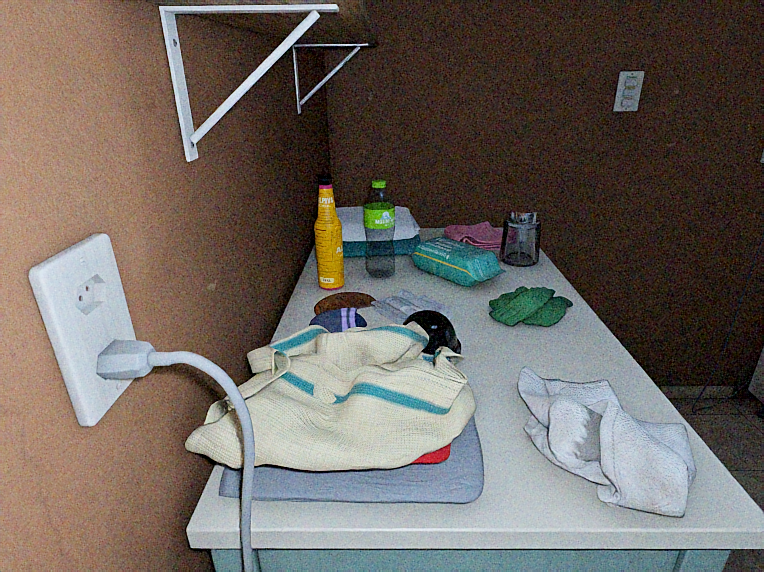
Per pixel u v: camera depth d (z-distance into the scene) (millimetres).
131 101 393
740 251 1764
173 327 466
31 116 284
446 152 1626
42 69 293
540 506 482
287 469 509
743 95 1545
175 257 471
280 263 912
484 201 1694
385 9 1453
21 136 276
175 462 469
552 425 501
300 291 964
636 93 1538
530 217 1037
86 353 319
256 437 465
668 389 2009
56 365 304
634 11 1450
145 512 412
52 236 301
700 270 1796
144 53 414
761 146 1610
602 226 1729
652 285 1823
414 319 716
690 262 1783
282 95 936
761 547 465
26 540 278
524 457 544
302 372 551
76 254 309
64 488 311
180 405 481
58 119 307
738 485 505
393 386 497
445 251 992
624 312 1871
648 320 1885
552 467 530
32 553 283
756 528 457
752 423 1893
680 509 444
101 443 350
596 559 503
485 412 616
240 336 671
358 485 485
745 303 1851
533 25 1468
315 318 740
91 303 336
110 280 346
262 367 571
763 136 1597
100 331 334
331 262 940
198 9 436
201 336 534
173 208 467
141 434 406
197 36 527
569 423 495
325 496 476
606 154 1625
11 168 269
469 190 1679
